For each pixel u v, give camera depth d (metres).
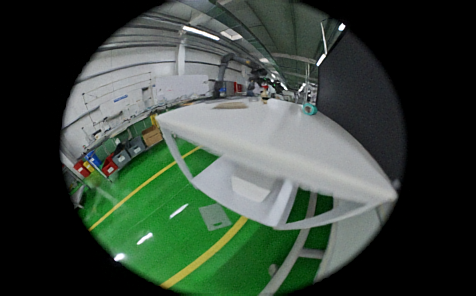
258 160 0.152
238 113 0.276
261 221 0.451
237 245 0.377
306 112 0.361
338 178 0.066
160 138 1.628
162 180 0.958
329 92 0.420
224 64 0.460
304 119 0.270
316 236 0.250
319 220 0.150
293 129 0.177
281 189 0.680
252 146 0.130
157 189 0.816
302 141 0.134
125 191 0.576
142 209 0.491
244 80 4.431
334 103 0.367
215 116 0.251
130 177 0.833
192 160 1.347
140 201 0.572
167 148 1.621
